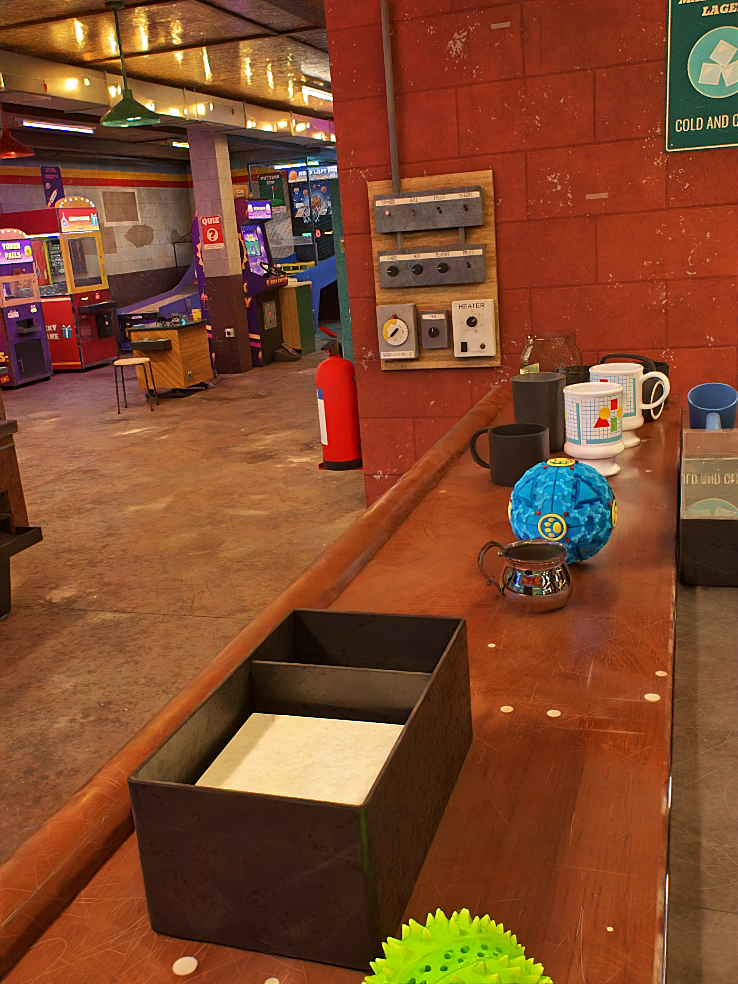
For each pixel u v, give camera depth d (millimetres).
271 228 15483
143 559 4543
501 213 2937
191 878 523
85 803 636
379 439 3271
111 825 630
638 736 704
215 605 3901
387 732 612
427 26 2853
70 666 3444
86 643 3632
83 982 513
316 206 14878
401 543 1169
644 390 1679
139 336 9023
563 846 590
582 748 695
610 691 772
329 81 8818
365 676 634
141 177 14421
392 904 518
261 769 582
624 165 2792
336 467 3350
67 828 611
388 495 1296
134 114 5356
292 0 4968
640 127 2751
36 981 517
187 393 9351
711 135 2699
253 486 5695
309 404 8221
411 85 2914
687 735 747
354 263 3125
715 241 2774
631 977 487
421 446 3231
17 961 533
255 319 10622
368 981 402
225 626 3682
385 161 3002
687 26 2643
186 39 6462
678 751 726
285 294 11256
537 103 2818
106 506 5524
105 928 552
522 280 2974
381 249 3066
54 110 8671
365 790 551
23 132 10564
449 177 2938
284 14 5958
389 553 1138
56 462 6779
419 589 1019
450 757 644
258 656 673
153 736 715
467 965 389
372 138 2995
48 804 2598
